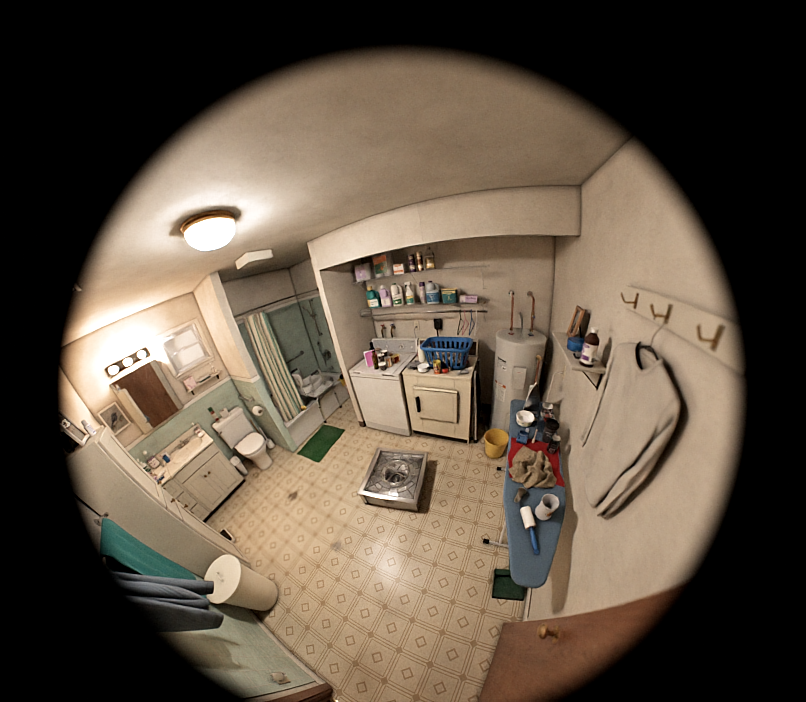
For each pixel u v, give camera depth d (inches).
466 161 25.99
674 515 10.20
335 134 15.72
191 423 77.87
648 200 12.46
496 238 68.31
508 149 21.00
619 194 17.71
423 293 87.86
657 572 9.52
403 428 104.52
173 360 69.49
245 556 58.25
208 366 84.35
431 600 45.38
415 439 104.60
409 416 102.98
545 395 79.26
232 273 73.91
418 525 67.05
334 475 91.59
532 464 42.06
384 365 90.65
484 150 22.03
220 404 91.97
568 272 49.31
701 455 8.87
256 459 91.65
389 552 59.88
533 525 30.56
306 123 12.61
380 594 48.39
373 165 25.31
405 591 48.56
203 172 13.22
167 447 66.35
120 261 18.26
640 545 13.24
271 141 13.54
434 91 10.61
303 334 139.60
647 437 15.05
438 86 9.93
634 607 7.35
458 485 78.41
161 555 25.98
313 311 129.35
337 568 56.10
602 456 24.66
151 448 59.85
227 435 90.09
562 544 33.40
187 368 75.41
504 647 27.06
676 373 12.99
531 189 35.57
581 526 28.34
